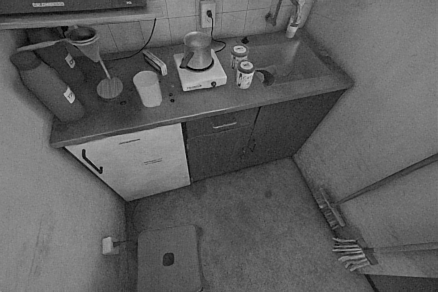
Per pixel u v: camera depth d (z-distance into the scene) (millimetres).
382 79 955
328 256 1434
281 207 1604
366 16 966
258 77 1074
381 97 976
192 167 1382
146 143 1003
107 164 1053
